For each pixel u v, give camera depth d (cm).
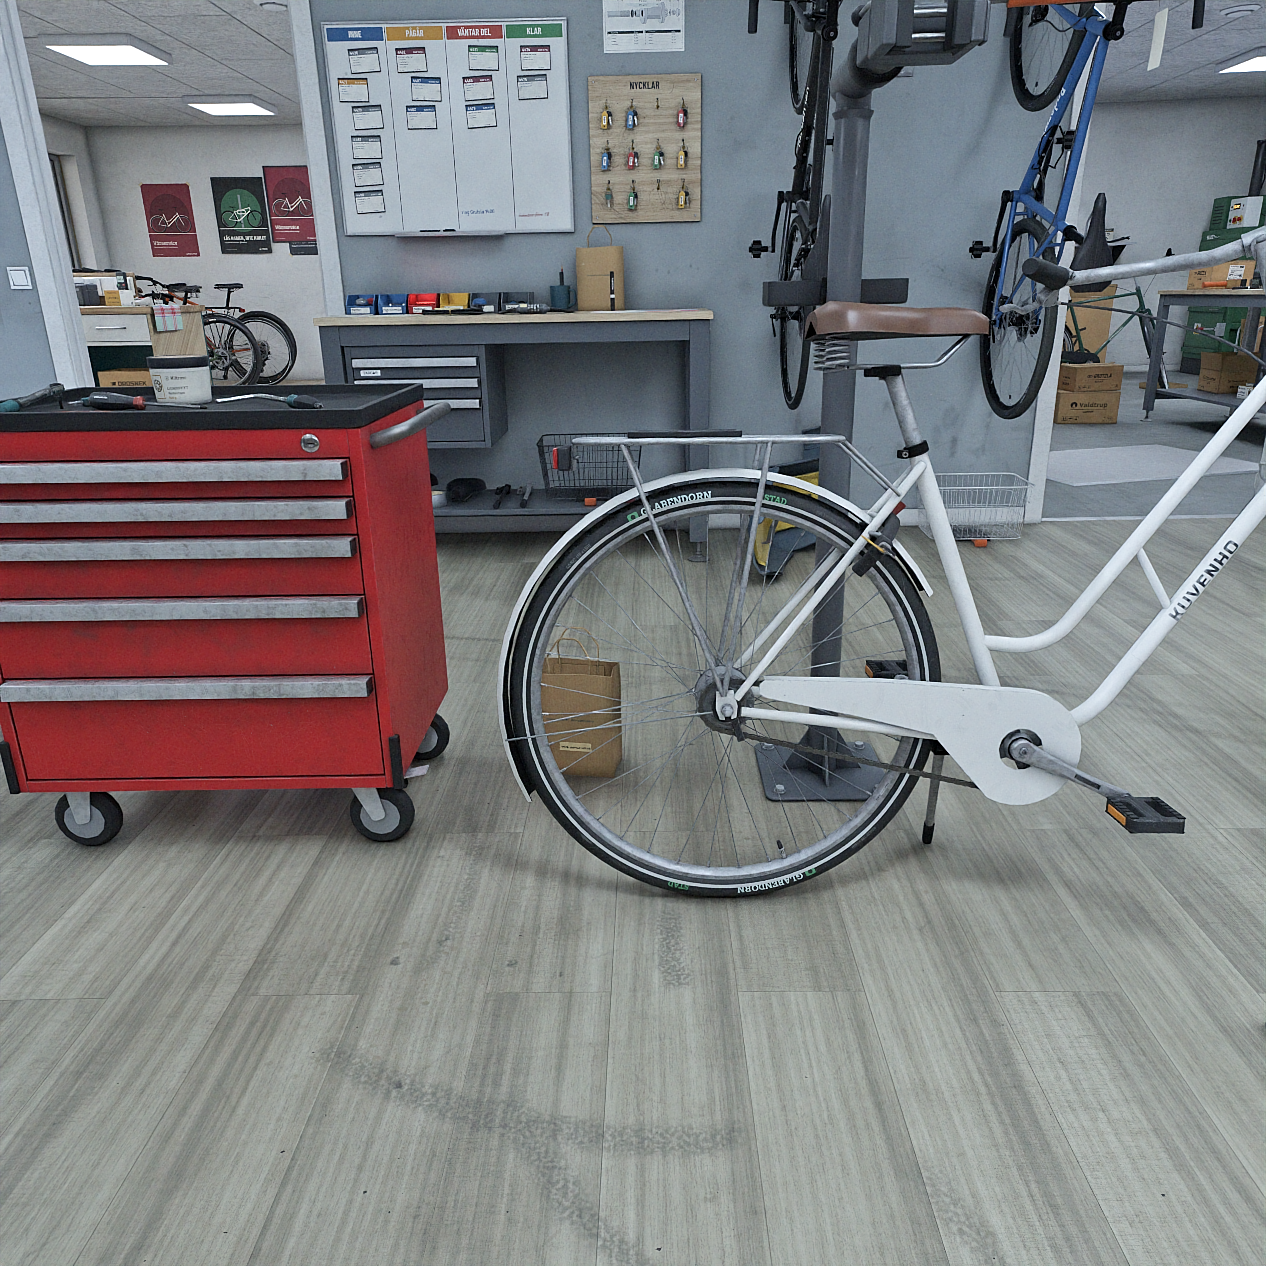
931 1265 104.8
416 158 379.2
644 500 146.7
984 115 372.8
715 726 156.1
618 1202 112.3
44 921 165.4
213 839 188.7
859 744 217.7
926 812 177.3
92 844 186.5
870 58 136.5
